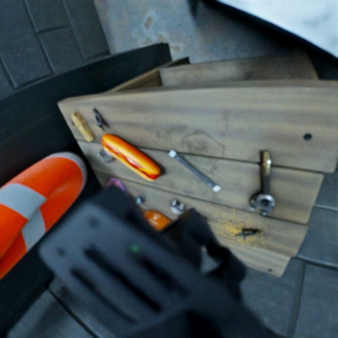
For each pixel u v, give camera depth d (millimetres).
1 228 278
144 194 496
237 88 219
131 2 831
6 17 596
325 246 445
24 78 723
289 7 217
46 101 463
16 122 410
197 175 337
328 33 210
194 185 368
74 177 428
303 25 221
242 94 219
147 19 852
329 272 391
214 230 429
